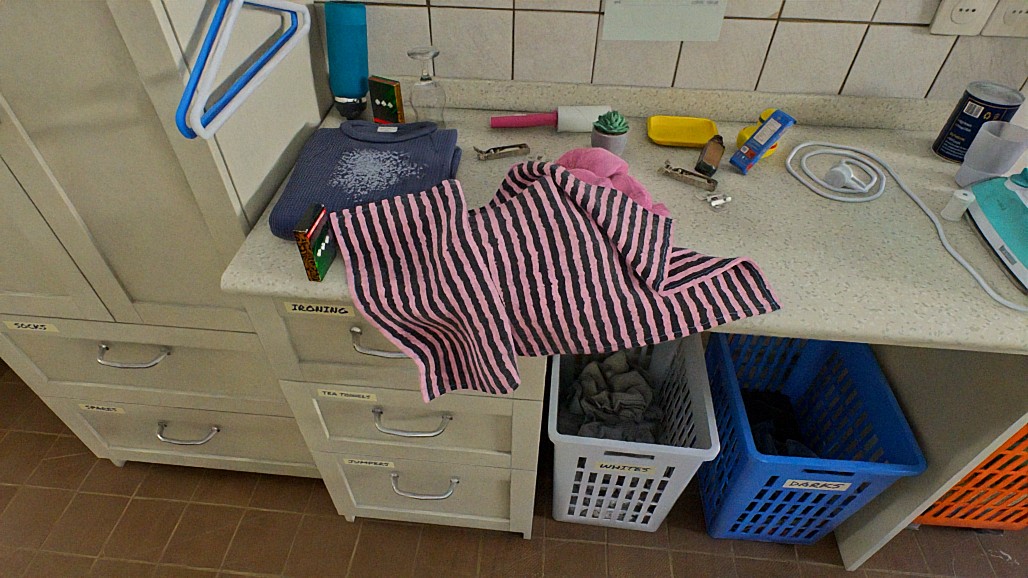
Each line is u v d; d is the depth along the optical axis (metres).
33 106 0.767
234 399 1.219
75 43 0.698
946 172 1.006
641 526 1.409
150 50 0.687
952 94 1.073
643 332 0.774
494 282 0.780
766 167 1.016
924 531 1.433
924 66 1.043
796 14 1.004
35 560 1.378
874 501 1.272
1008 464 1.224
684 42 1.054
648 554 1.392
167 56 0.690
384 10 1.066
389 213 0.830
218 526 1.438
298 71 1.023
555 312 0.775
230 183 0.833
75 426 1.373
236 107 0.741
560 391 1.658
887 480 1.132
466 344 0.846
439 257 0.785
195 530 1.430
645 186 0.973
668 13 1.021
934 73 1.050
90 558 1.382
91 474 1.537
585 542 1.413
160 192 0.850
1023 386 0.905
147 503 1.480
